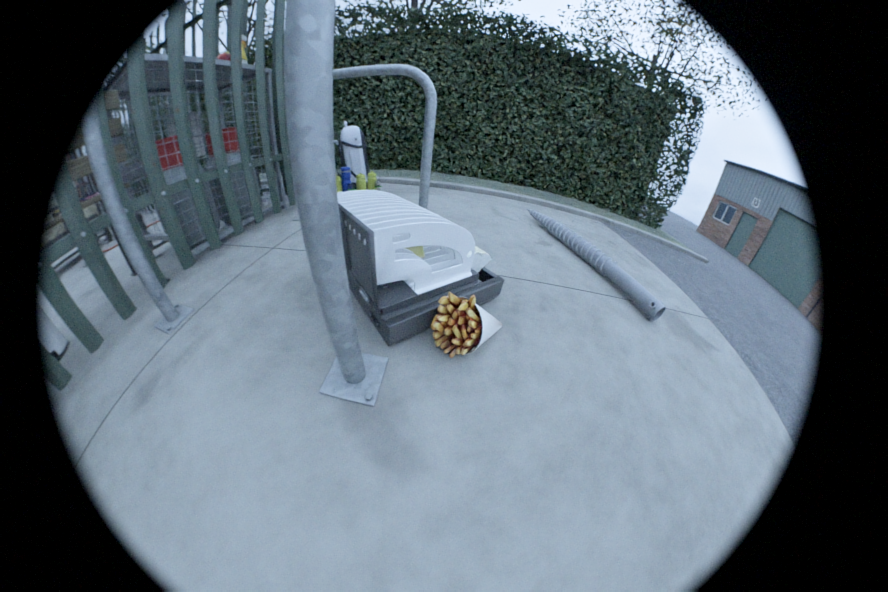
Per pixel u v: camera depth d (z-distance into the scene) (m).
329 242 0.244
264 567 0.155
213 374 0.387
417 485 0.299
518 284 0.788
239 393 0.370
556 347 0.560
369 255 0.387
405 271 0.477
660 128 1.734
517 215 1.537
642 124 1.910
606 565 0.169
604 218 1.919
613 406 0.416
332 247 0.250
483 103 2.221
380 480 0.300
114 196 0.225
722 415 0.341
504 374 0.486
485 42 1.658
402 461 0.329
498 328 0.569
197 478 0.219
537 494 0.286
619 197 2.447
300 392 0.402
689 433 0.327
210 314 0.526
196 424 0.292
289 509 0.236
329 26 0.111
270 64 1.888
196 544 0.137
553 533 0.231
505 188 2.372
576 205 2.333
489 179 2.728
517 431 0.381
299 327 0.538
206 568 0.116
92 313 0.392
